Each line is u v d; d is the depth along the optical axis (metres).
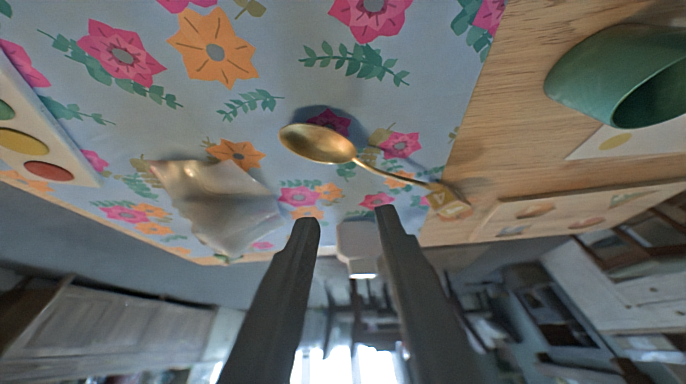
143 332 2.334
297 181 0.298
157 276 2.124
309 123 0.221
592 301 1.755
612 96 0.148
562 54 0.179
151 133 0.222
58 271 1.859
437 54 0.173
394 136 0.241
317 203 0.348
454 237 0.500
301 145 0.236
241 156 0.254
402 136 0.242
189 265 1.903
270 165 0.269
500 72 0.189
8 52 0.158
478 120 0.230
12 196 0.990
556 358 2.498
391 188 0.324
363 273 0.331
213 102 0.197
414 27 0.157
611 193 0.349
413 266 0.076
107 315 2.040
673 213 1.359
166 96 0.190
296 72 0.179
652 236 1.374
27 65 0.165
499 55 0.177
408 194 0.339
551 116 0.230
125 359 2.125
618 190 0.342
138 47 0.159
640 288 1.428
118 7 0.140
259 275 2.279
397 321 3.082
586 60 0.163
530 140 0.258
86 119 0.205
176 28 0.151
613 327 1.633
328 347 2.071
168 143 0.233
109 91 0.184
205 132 0.223
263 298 0.078
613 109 0.150
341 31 0.157
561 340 2.588
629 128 0.166
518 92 0.205
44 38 0.152
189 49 0.162
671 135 0.262
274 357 0.059
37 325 1.609
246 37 0.157
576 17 0.158
